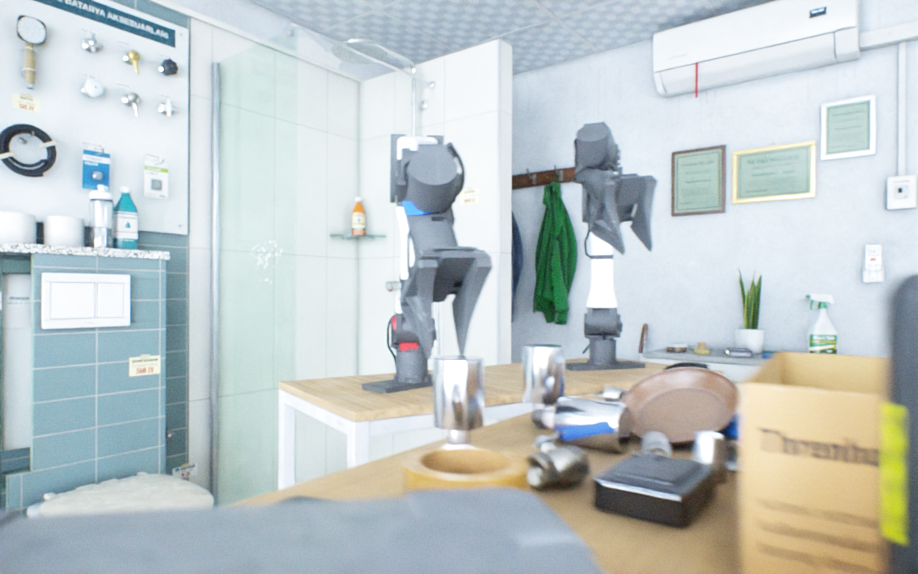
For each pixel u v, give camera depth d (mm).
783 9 2518
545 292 3222
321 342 2793
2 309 1693
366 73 3245
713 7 2722
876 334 2469
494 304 2474
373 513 281
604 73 3211
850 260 2525
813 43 2472
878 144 2468
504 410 1023
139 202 2111
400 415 913
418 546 237
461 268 694
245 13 2652
